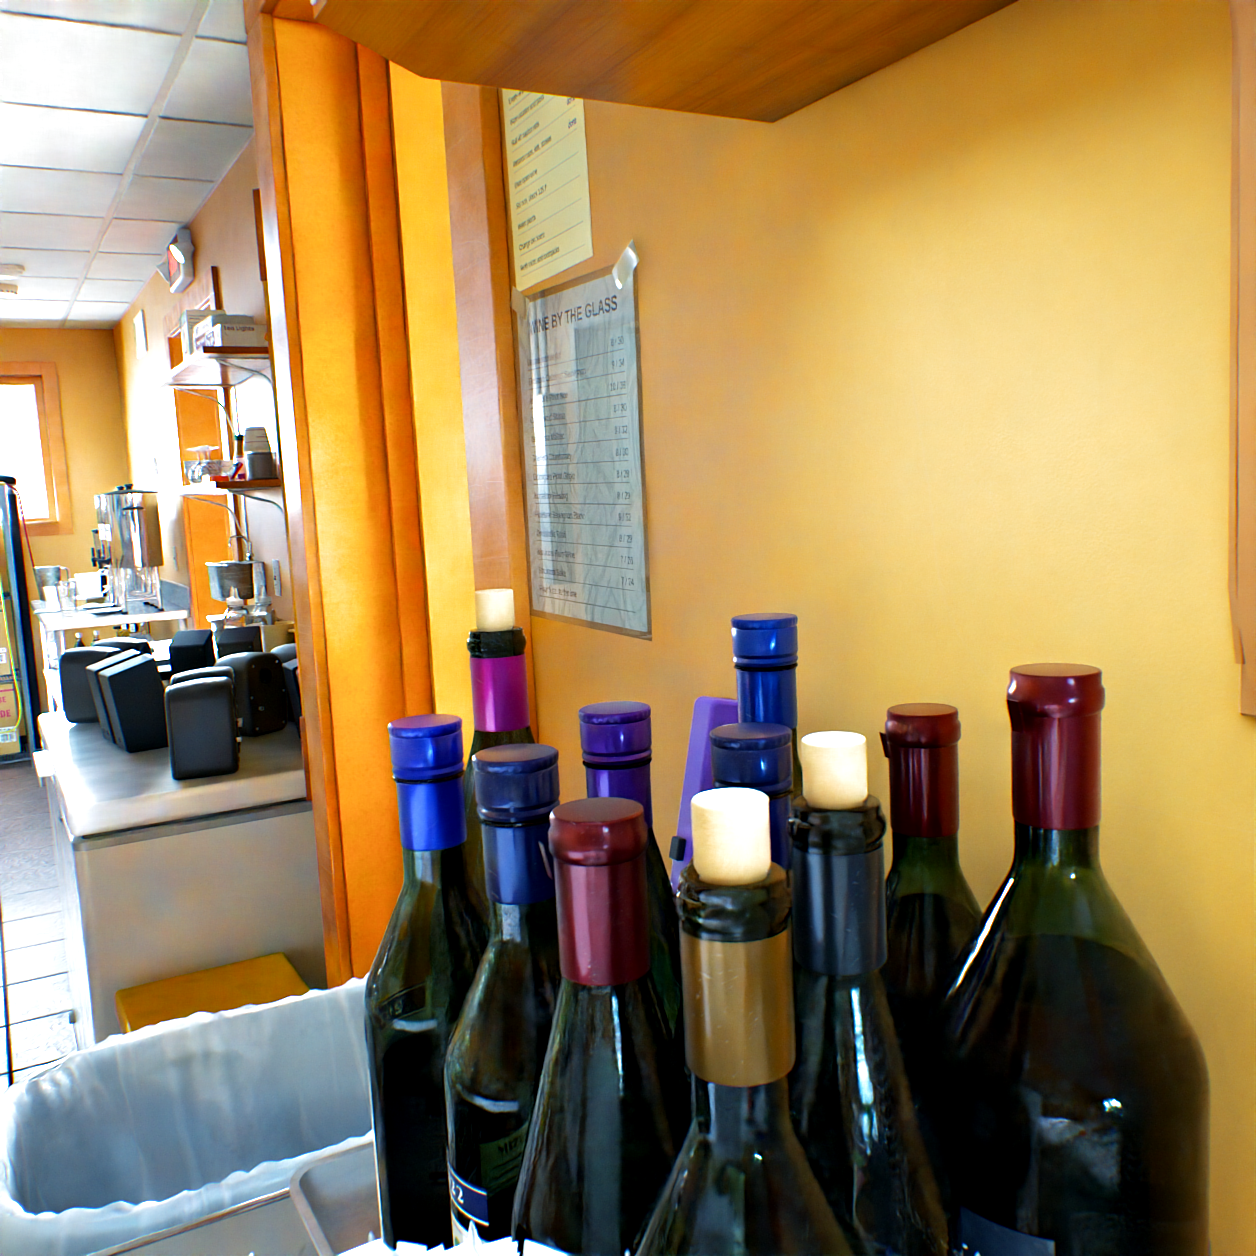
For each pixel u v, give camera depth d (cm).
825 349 64.7
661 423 80.8
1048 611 53.0
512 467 101.3
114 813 199.7
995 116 52.8
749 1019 30.8
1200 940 47.9
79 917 204.6
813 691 68.9
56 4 243.5
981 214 54.1
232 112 315.7
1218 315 44.5
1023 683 40.9
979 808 58.1
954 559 57.8
